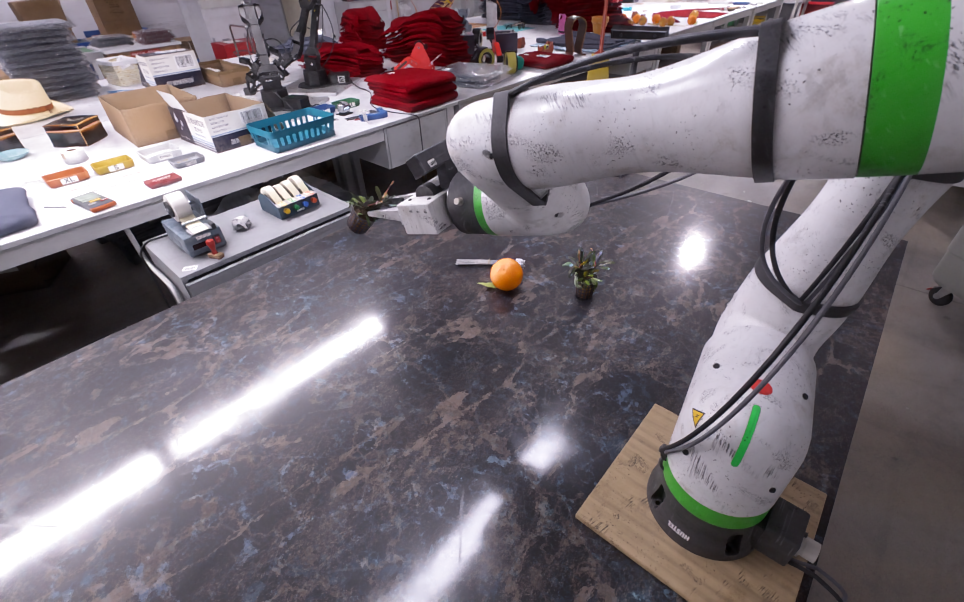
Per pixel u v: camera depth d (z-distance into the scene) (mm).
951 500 1507
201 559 636
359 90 2573
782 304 573
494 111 467
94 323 2418
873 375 1946
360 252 1280
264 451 772
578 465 731
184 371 930
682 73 369
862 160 316
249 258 1434
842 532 1439
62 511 699
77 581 619
